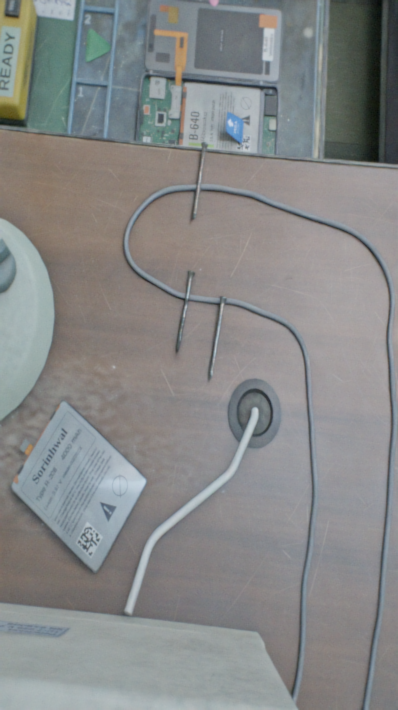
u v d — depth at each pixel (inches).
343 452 16.53
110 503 16.04
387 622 15.75
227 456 16.54
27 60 24.78
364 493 16.33
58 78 25.71
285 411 16.75
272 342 17.10
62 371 17.00
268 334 17.15
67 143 18.25
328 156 57.66
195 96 25.13
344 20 60.22
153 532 16.00
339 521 16.21
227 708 8.50
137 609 15.85
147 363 17.02
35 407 16.82
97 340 17.15
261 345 17.09
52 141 18.27
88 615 15.06
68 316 17.29
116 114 25.27
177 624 15.16
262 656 12.28
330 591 15.89
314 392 16.84
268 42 25.71
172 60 25.61
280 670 15.56
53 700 8.47
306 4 26.11
